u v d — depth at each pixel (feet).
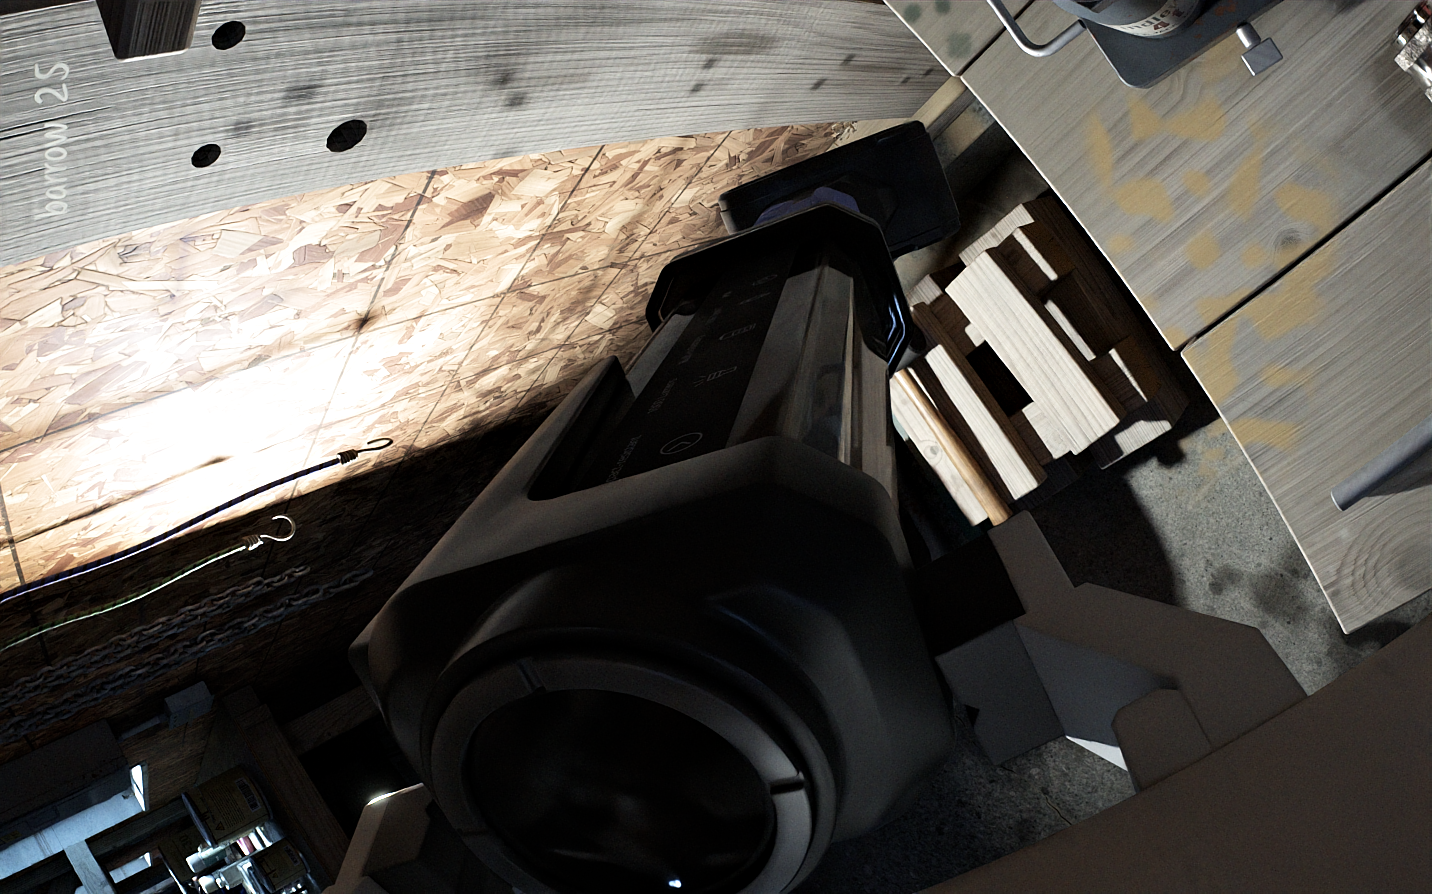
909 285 5.232
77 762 4.780
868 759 0.249
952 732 0.267
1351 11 1.199
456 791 0.252
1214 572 4.415
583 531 0.268
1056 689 0.259
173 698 5.592
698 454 0.339
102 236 1.536
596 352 4.847
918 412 4.435
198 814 6.364
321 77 1.585
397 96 1.784
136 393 2.428
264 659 6.411
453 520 6.199
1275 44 1.327
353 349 3.123
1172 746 0.181
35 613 3.150
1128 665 0.213
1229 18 1.317
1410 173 1.243
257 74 1.464
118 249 1.868
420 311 3.197
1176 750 0.179
